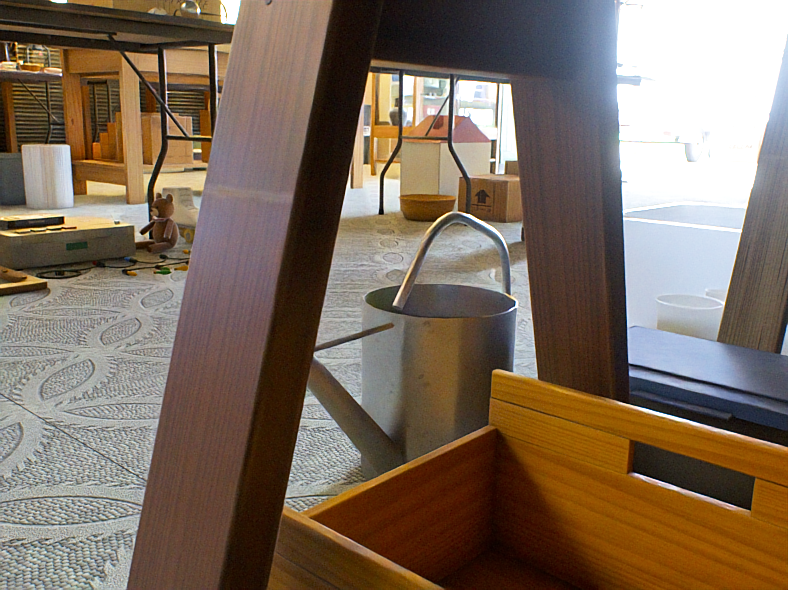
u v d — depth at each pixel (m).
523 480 0.799
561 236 0.733
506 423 0.803
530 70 0.609
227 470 0.433
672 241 3.207
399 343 0.924
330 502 0.645
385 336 0.936
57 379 1.383
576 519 0.763
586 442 0.742
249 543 0.438
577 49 0.645
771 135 1.234
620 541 0.733
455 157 3.539
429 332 0.907
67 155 3.851
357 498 0.661
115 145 4.434
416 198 3.862
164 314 1.852
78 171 4.491
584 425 0.743
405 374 0.928
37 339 1.625
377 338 0.947
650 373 0.975
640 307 2.027
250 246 0.442
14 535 0.869
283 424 0.442
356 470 1.049
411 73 3.960
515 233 3.342
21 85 6.028
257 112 0.452
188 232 2.887
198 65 4.278
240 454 0.428
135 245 2.681
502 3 0.568
